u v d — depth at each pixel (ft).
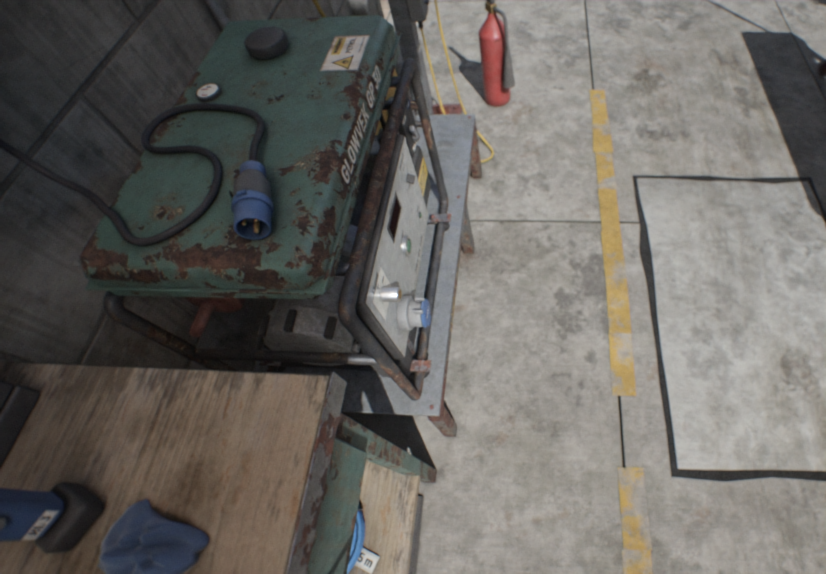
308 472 1.507
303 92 2.289
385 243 2.408
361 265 2.145
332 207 1.968
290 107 2.233
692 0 7.958
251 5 3.695
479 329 4.854
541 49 7.347
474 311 4.964
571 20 7.754
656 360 4.597
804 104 6.452
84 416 1.623
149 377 1.692
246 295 1.942
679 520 3.860
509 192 5.799
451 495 4.044
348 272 2.101
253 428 1.578
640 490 3.993
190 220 1.853
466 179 4.614
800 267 5.069
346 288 2.058
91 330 2.397
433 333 3.764
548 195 5.748
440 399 3.489
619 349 4.669
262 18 3.858
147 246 1.827
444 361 3.640
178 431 1.582
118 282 1.880
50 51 2.123
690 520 3.856
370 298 2.201
